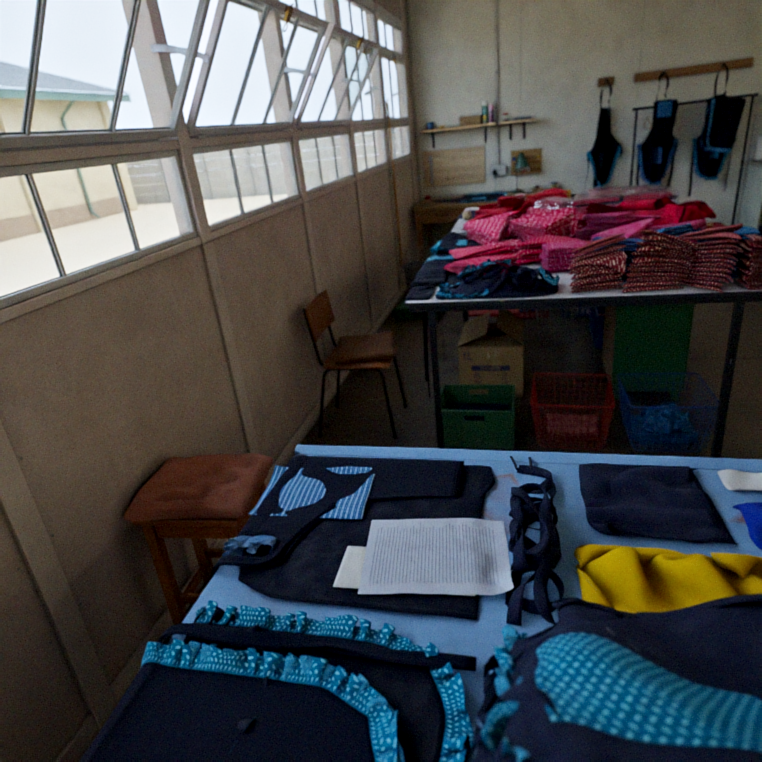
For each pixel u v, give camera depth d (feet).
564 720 1.634
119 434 6.284
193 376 7.647
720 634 2.306
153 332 6.841
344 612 3.348
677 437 9.767
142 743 2.694
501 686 1.946
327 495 4.347
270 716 2.749
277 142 10.228
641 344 10.945
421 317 17.367
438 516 4.020
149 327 6.770
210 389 8.053
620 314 10.799
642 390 11.310
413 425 11.373
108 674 6.168
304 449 5.055
